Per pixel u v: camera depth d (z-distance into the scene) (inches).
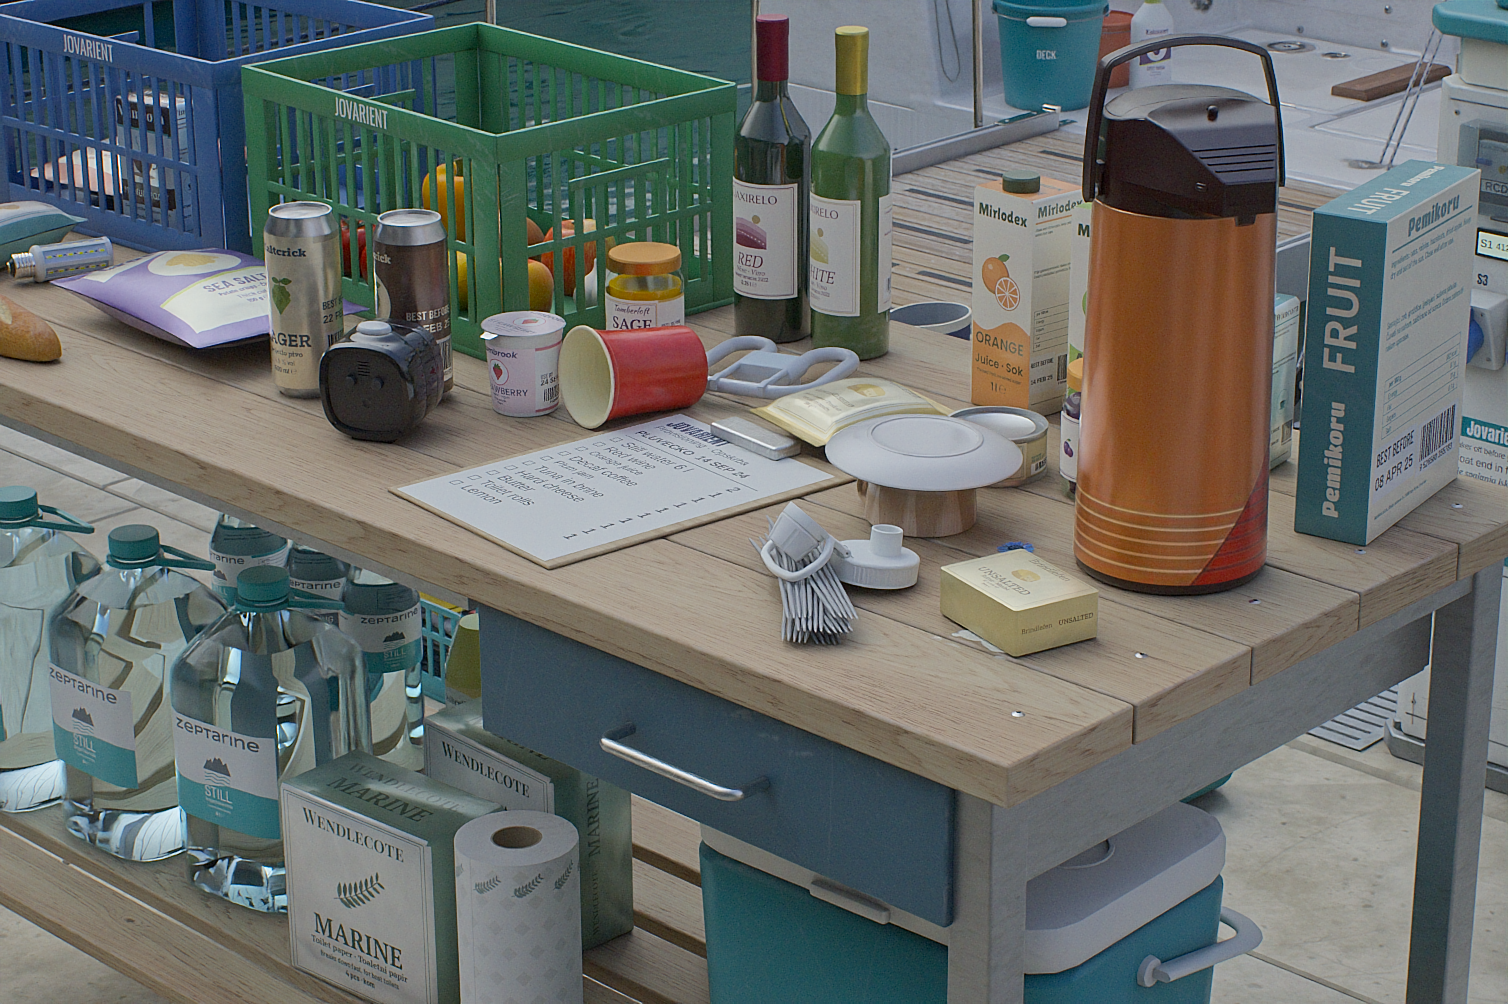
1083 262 106.31
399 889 115.90
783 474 103.97
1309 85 302.96
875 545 95.08
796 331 117.77
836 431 104.95
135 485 200.39
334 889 118.42
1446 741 104.62
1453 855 105.62
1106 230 92.00
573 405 109.70
